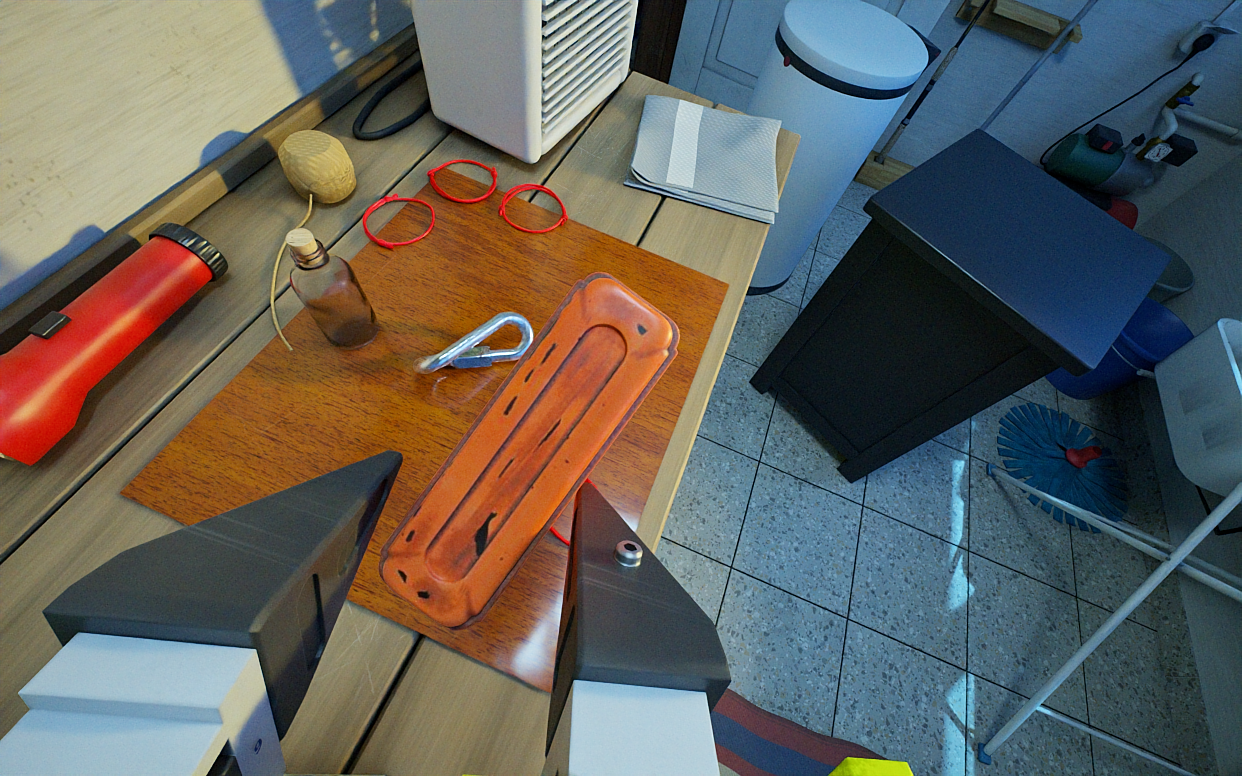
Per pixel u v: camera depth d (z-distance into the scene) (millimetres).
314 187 421
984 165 957
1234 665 1093
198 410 341
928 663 1129
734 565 1167
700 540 1183
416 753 270
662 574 101
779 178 573
